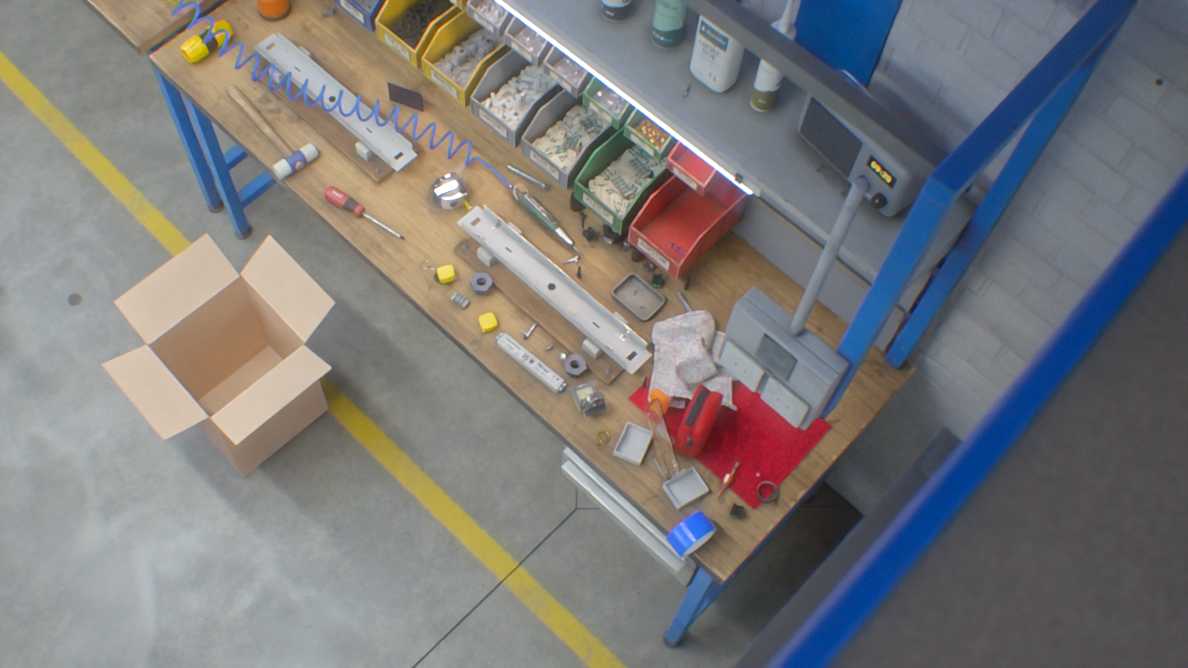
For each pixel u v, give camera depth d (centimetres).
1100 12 158.1
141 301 320.1
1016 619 57.4
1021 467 61.1
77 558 337.4
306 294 320.4
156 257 383.8
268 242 326.3
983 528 59.6
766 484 254.8
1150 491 60.5
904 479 115.0
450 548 340.7
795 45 159.2
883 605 57.7
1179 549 59.0
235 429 304.3
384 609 332.3
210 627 329.0
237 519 343.7
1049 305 226.1
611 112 256.5
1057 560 58.8
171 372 337.6
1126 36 172.6
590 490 285.2
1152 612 57.5
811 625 56.4
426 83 303.9
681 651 327.7
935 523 58.7
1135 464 61.2
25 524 341.8
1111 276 65.4
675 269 263.6
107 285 378.9
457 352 369.3
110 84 416.5
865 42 216.2
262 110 299.6
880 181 208.1
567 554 340.2
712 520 251.5
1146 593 58.0
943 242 213.3
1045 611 57.6
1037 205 211.3
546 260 273.1
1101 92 183.3
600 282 277.6
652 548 278.7
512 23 262.6
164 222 390.0
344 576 336.5
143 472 349.9
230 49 286.6
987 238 227.3
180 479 349.1
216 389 361.8
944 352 262.6
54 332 370.9
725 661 326.5
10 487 346.9
